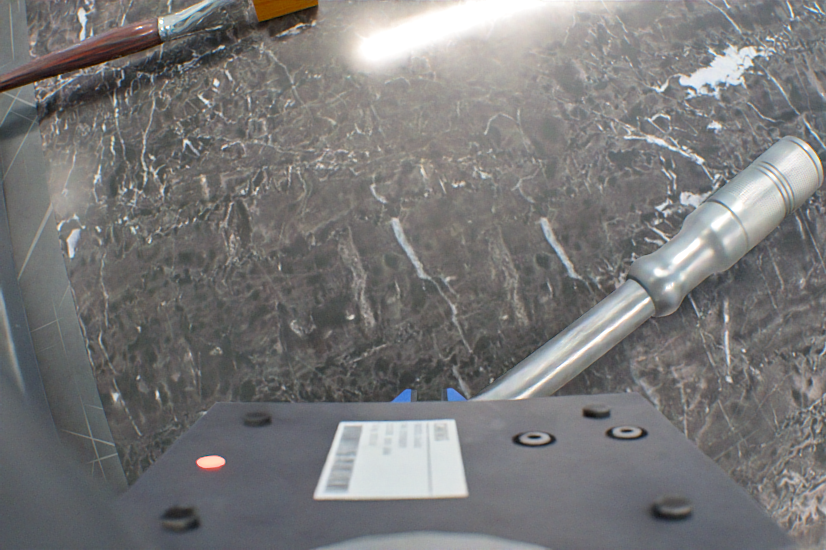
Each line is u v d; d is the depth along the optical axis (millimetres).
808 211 282
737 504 93
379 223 286
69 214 292
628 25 302
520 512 99
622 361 271
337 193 289
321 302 280
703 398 267
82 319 281
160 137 297
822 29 301
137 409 273
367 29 305
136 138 298
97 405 275
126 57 307
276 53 304
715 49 299
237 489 108
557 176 288
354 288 281
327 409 155
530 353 273
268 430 140
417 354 274
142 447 269
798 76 296
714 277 277
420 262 282
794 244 279
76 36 312
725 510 92
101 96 304
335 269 282
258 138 295
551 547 87
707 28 302
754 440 262
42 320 284
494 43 302
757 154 288
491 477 113
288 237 286
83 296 283
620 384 269
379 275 281
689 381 268
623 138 291
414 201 287
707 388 268
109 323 280
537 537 90
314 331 277
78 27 313
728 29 301
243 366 275
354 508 102
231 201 290
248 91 300
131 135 298
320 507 102
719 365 269
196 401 273
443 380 272
